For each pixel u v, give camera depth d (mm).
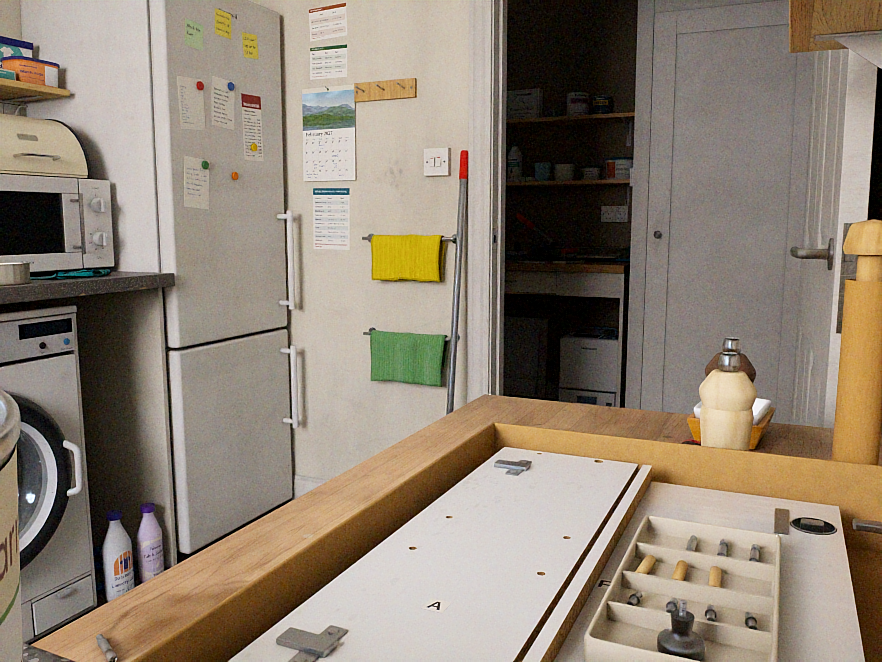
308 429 2769
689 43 3356
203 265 2295
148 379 2235
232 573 646
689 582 486
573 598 464
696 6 3327
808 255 1210
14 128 1990
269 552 688
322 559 516
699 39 3336
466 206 2395
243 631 441
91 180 2146
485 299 2397
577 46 4162
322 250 2644
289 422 2699
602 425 1123
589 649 417
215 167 2316
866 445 738
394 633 425
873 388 729
